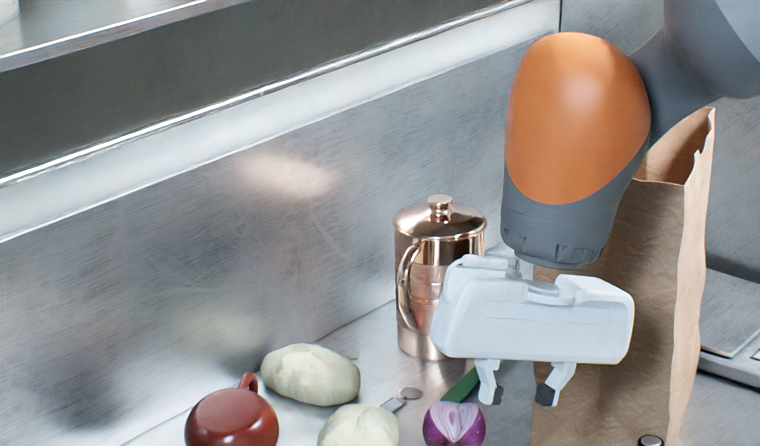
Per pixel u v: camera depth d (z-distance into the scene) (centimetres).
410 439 187.1
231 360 196.9
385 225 215.8
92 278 175.4
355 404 186.5
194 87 183.0
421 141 217.9
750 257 230.6
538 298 147.9
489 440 187.2
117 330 180.2
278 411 192.6
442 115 220.4
